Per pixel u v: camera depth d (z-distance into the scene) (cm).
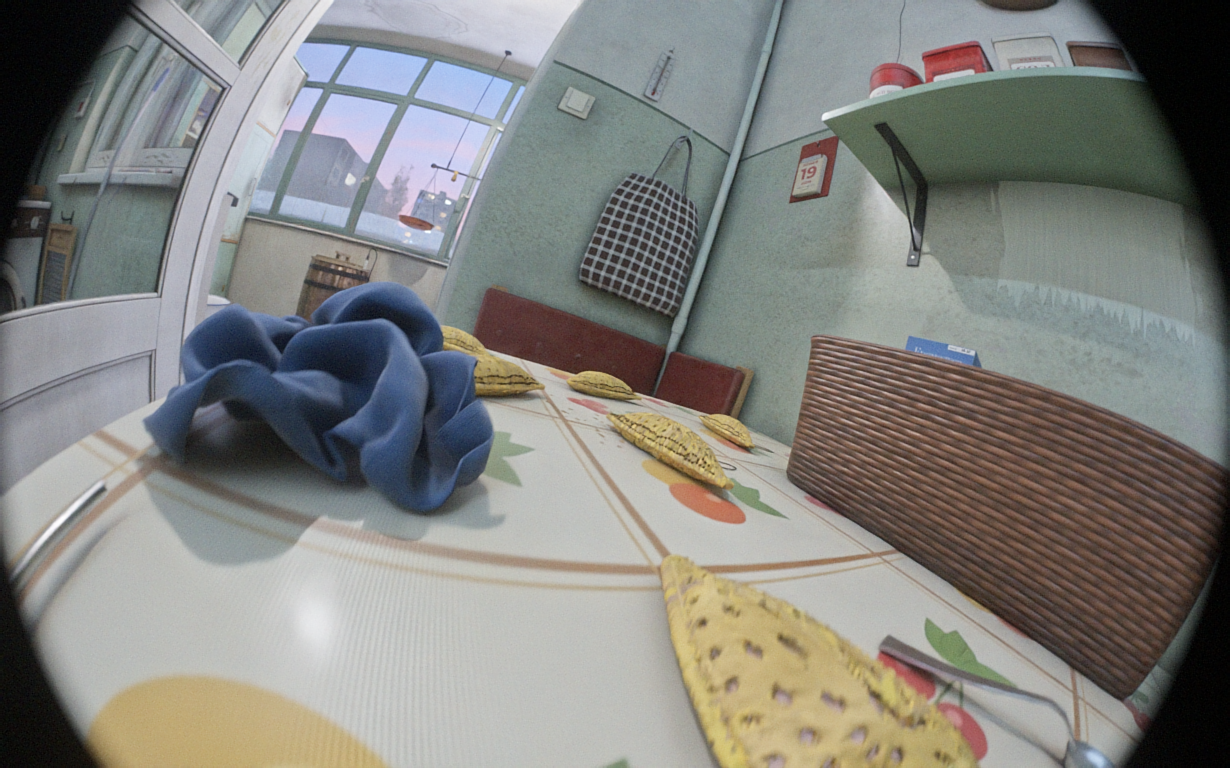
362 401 11.0
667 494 17.6
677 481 20.2
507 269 82.3
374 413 9.2
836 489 25.0
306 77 135.4
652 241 87.6
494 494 11.8
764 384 70.7
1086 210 14.2
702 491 19.8
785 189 73.9
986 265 31.5
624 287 89.4
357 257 203.1
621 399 43.5
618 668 6.3
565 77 70.9
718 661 5.6
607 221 83.5
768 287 74.9
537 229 81.9
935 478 17.5
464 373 12.6
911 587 13.6
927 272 40.9
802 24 68.9
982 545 13.5
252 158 132.1
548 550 9.8
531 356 84.3
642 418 25.0
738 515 17.7
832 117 38.7
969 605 12.3
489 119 208.1
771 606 6.3
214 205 55.1
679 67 78.6
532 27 143.5
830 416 26.5
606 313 94.1
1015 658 7.0
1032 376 25.0
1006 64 12.9
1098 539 6.2
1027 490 11.4
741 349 79.3
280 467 7.7
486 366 23.5
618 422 25.8
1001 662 7.0
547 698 5.1
